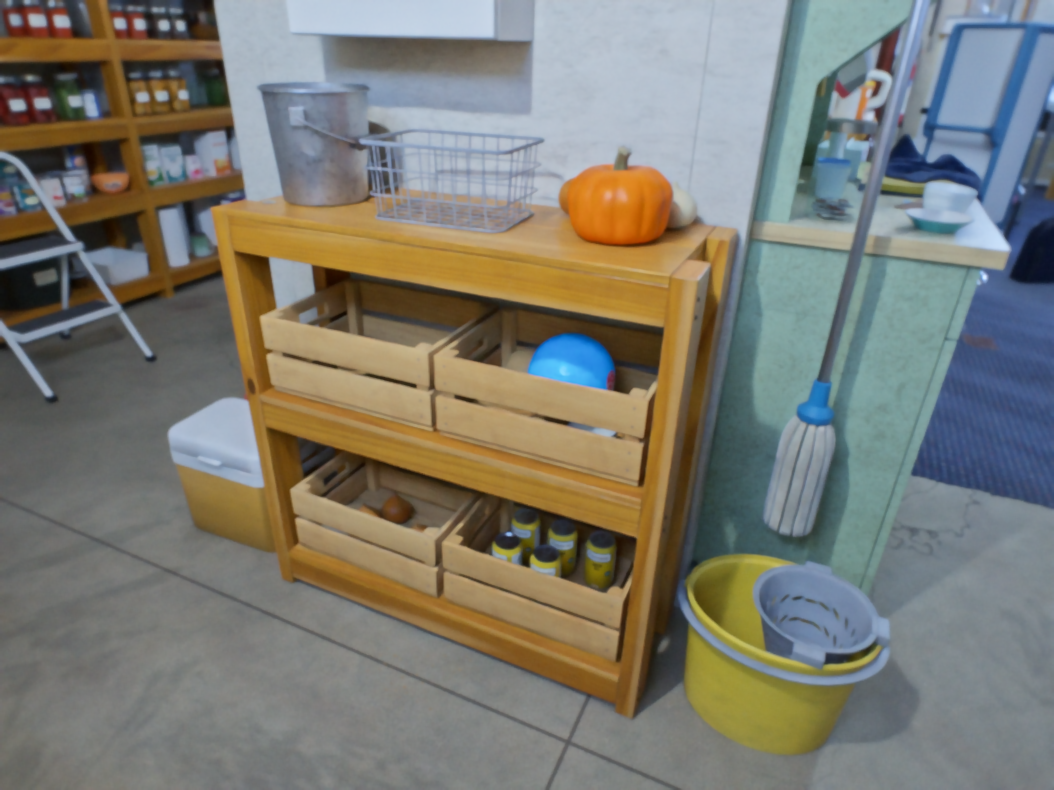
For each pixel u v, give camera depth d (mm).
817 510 1323
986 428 2398
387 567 1495
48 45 2665
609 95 1184
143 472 2048
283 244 1201
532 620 1368
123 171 3440
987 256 1099
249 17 1425
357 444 1339
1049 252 3845
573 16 1155
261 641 1486
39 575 1651
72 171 3001
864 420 1306
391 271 1125
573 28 1163
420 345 1218
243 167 1602
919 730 1327
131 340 2926
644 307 962
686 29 1092
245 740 1276
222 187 3556
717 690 1269
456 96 1304
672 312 946
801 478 1269
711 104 1122
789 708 1201
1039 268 3885
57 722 1301
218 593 1611
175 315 3198
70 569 1672
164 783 1200
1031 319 3401
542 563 1387
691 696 1355
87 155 3216
